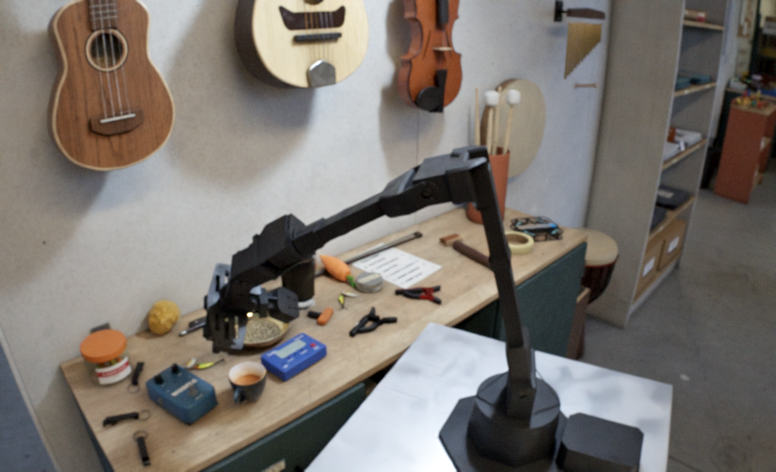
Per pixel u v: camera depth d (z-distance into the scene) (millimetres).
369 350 1030
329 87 1233
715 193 4436
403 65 1251
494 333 1323
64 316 935
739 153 4172
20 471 1614
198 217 1093
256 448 817
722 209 4111
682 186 2977
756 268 3115
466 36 1520
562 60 1956
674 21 1960
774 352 2280
